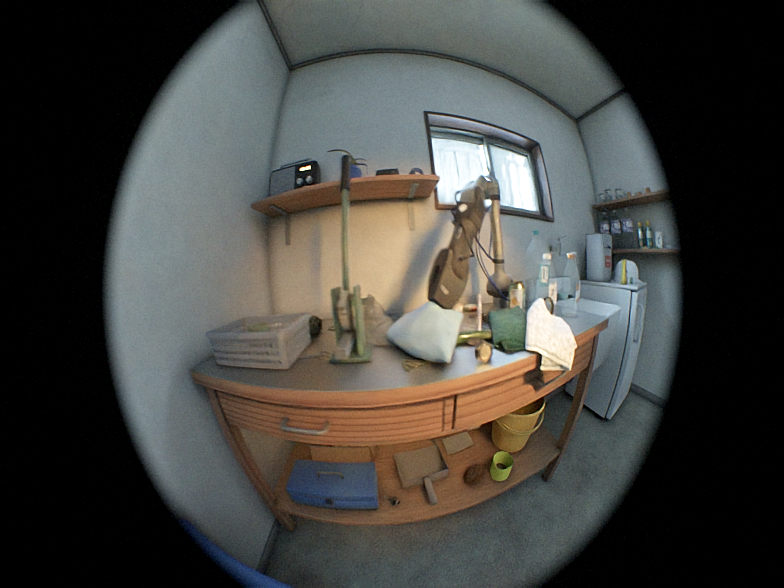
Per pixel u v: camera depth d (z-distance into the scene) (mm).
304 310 825
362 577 250
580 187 864
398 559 331
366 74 714
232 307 511
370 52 681
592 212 893
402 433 345
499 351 366
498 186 572
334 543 381
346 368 373
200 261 352
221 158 379
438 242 837
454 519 474
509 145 895
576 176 853
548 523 257
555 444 482
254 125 519
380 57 700
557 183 848
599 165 729
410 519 396
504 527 353
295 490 407
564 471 437
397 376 333
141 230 121
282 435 336
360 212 802
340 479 490
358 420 336
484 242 851
